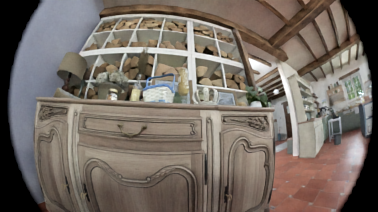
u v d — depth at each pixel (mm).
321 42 1091
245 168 503
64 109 333
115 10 968
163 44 1127
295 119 1842
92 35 903
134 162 380
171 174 412
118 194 314
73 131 328
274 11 996
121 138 393
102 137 374
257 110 612
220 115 550
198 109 527
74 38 629
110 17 1014
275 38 1565
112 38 1054
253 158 532
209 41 1385
